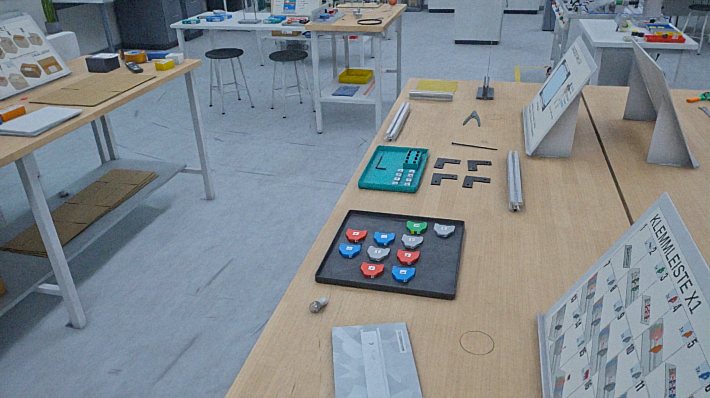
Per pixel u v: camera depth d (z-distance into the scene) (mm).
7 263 2393
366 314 1064
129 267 2725
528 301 1086
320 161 3823
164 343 2233
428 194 1504
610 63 4380
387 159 1715
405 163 1641
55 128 2057
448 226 1327
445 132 1918
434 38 7352
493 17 6716
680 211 1387
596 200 1450
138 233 3015
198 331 2293
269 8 10038
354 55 6603
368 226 1354
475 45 6916
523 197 1475
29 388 2037
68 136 4389
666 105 1560
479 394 882
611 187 1514
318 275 1174
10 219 3194
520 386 895
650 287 768
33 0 5843
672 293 717
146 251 2851
